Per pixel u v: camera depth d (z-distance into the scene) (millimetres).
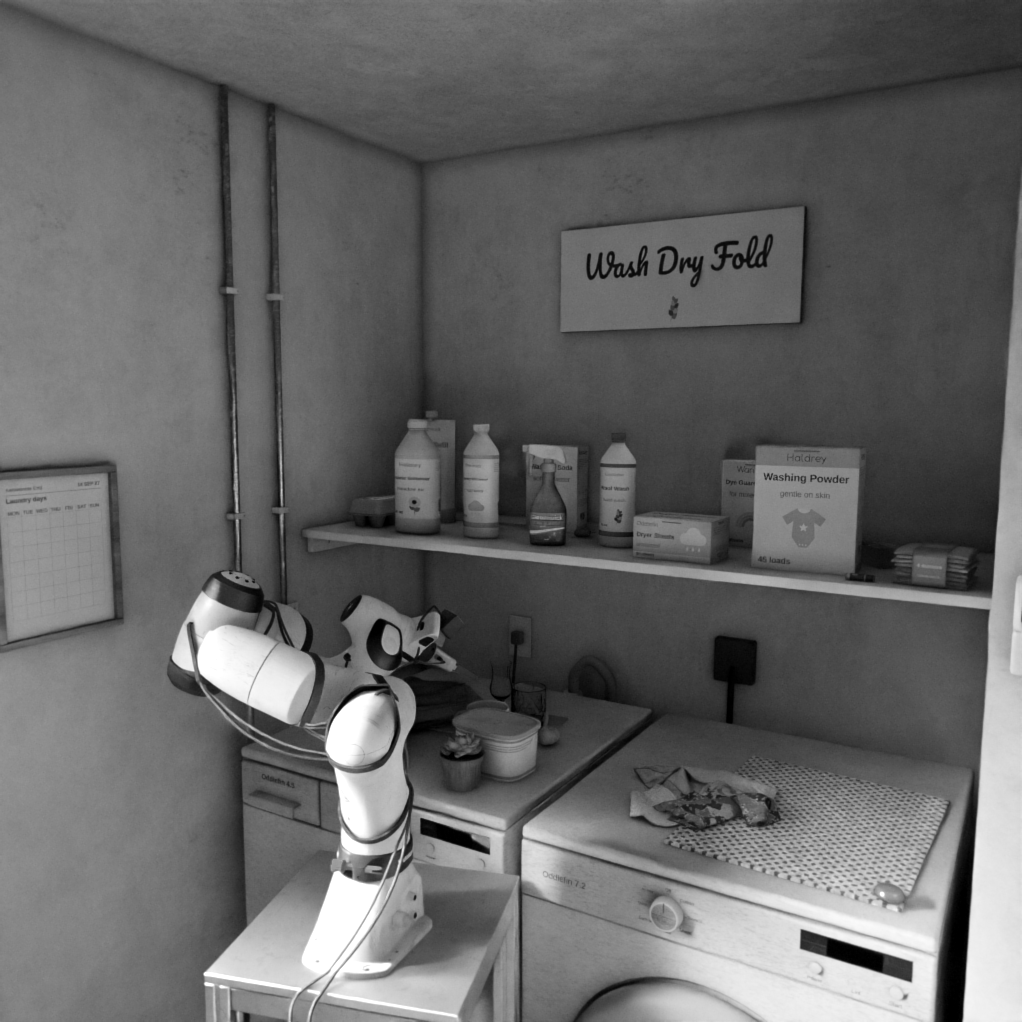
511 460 2531
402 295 2548
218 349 2001
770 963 1420
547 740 2006
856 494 1649
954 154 1903
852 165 2006
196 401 1959
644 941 1536
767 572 1702
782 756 1967
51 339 1668
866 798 1749
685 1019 1459
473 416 2581
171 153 1865
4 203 1578
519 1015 1755
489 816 1679
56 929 1753
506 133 2288
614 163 2290
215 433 2009
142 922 1925
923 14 1581
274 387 2152
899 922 1338
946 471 1970
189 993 2047
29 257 1623
